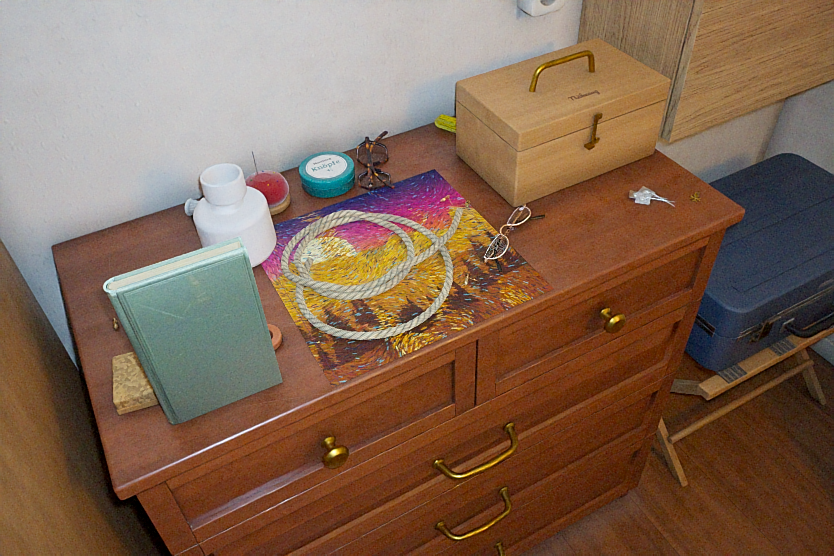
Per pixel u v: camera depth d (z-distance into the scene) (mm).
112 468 751
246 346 762
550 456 1249
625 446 1388
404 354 848
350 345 861
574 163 1050
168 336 704
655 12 1094
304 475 907
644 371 1237
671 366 1263
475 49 1183
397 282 930
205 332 723
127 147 992
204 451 764
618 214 1027
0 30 834
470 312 894
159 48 932
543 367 1040
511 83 1055
